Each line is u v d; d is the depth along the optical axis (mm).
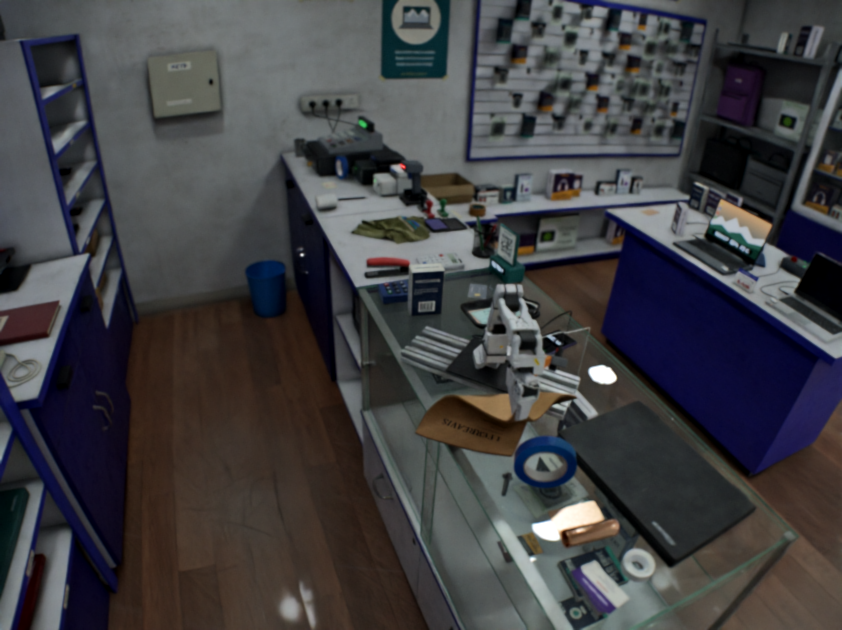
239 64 2593
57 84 2052
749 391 2061
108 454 1803
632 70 3324
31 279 1743
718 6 3386
